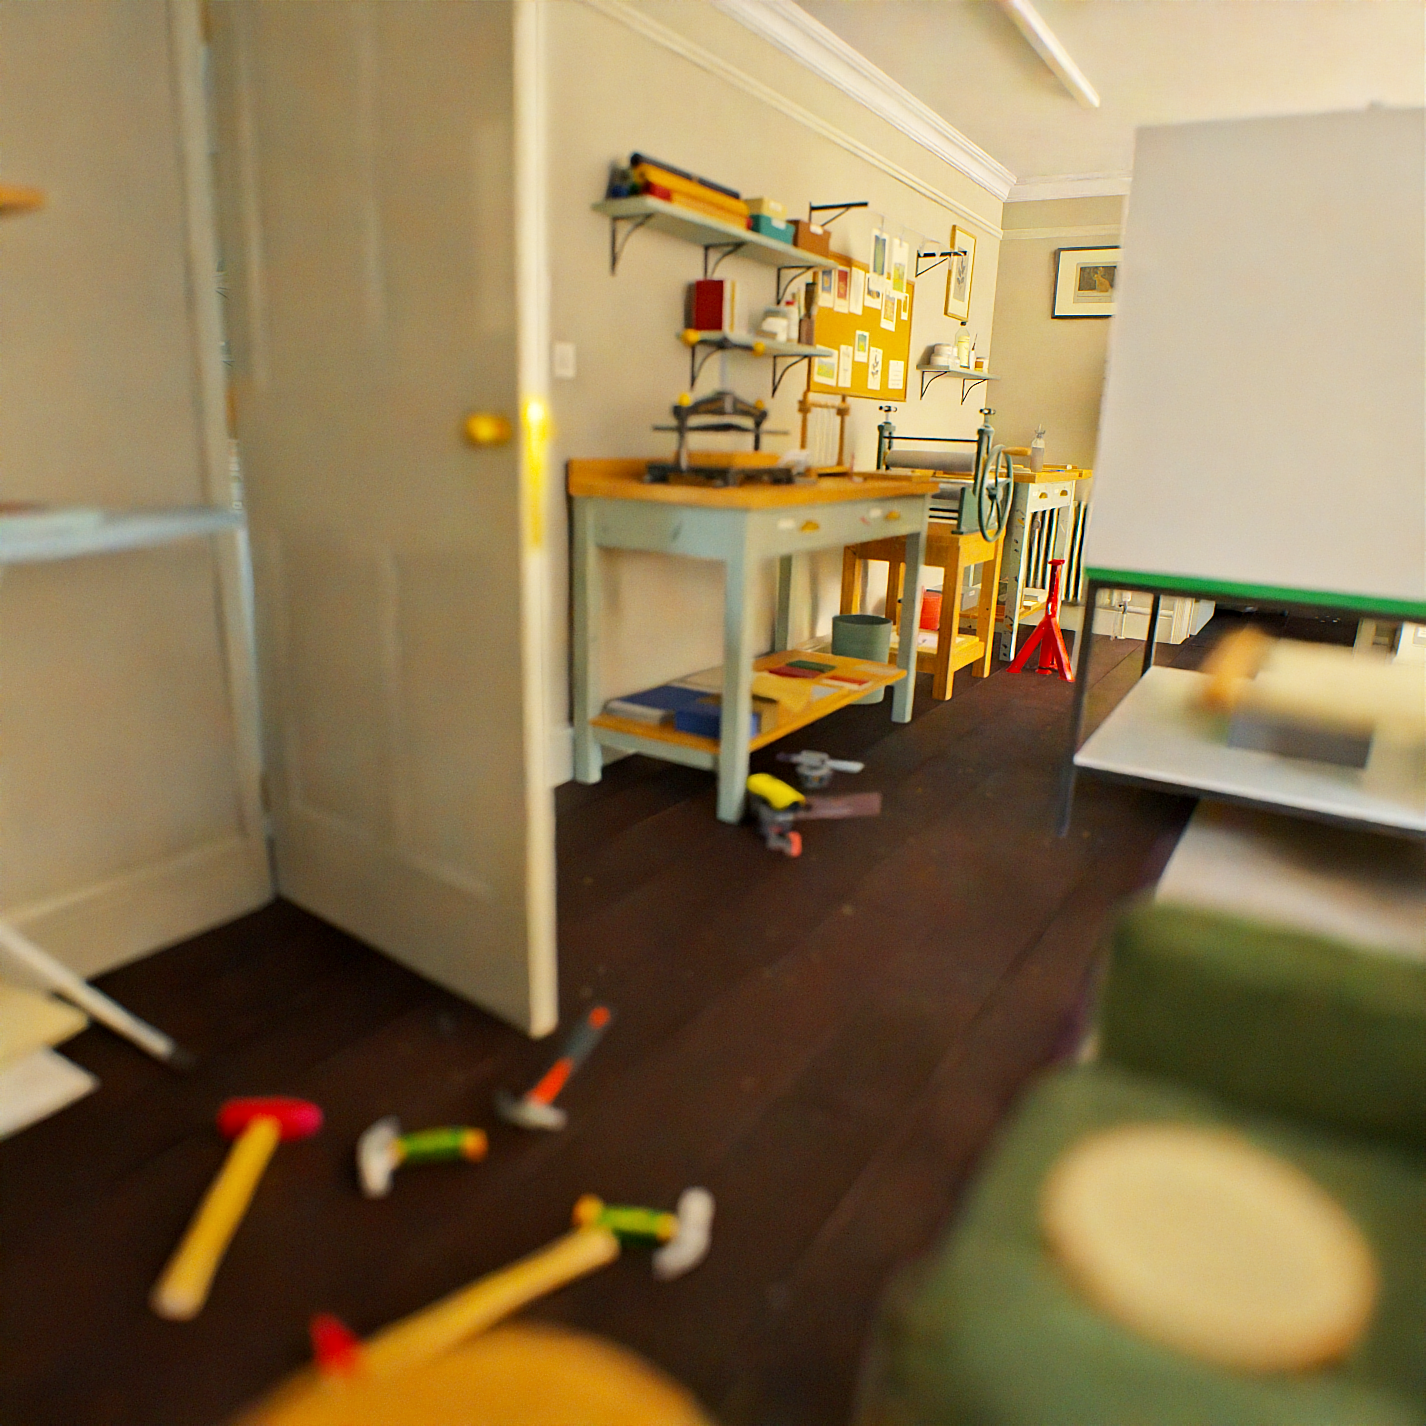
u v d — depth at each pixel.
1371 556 2.187
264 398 1.863
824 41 3.408
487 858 1.745
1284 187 2.112
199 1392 1.069
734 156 3.213
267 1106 1.488
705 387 3.311
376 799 1.902
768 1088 1.638
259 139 1.735
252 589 2.028
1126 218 2.286
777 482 2.867
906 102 4.023
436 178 1.484
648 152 2.854
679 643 3.452
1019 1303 0.523
